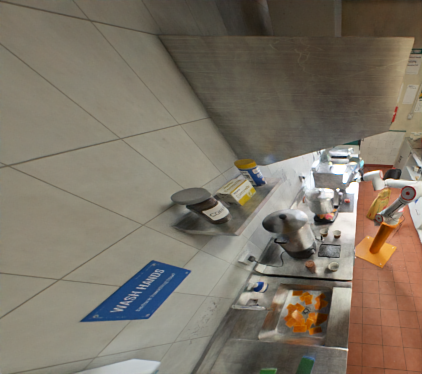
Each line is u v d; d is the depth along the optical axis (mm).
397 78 430
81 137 302
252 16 698
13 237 250
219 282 681
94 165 320
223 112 541
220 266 676
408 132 3389
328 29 669
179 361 543
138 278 407
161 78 410
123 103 350
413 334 1452
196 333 597
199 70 446
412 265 1995
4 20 228
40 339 283
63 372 311
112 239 356
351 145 3121
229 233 490
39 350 283
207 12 506
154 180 419
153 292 443
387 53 391
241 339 746
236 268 778
